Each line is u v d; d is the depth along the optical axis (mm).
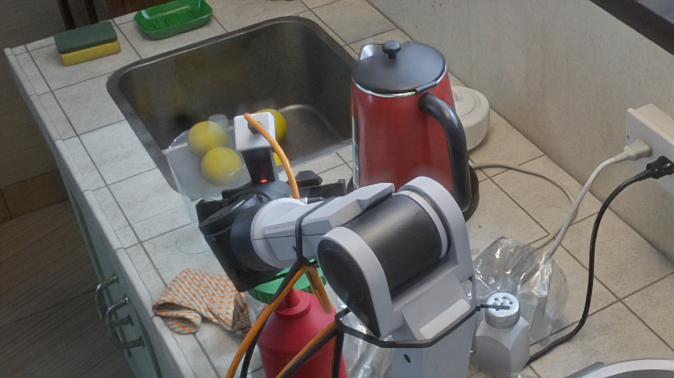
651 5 1247
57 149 1623
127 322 1825
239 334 1287
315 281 852
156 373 1806
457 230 788
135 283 1374
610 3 1304
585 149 1482
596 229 1234
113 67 1799
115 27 1906
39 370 2423
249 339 824
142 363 2082
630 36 1292
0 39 2612
